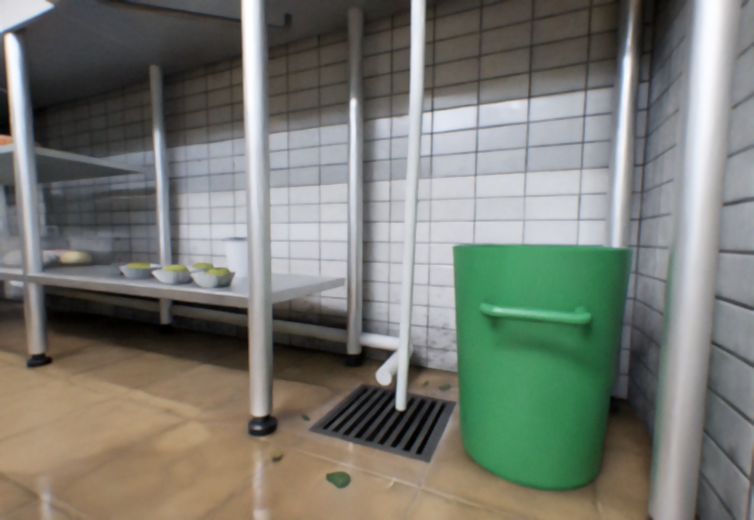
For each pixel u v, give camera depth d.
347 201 0.828
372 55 0.840
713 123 0.306
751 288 0.319
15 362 0.850
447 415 0.613
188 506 0.403
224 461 0.484
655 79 0.604
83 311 1.411
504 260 0.416
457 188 0.782
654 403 0.539
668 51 0.550
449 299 0.808
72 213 1.393
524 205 0.730
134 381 0.746
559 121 0.693
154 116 1.065
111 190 1.282
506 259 0.414
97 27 0.865
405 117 0.819
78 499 0.412
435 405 0.666
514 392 0.429
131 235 1.255
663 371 0.343
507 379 0.432
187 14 0.751
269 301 0.545
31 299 0.813
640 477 0.459
